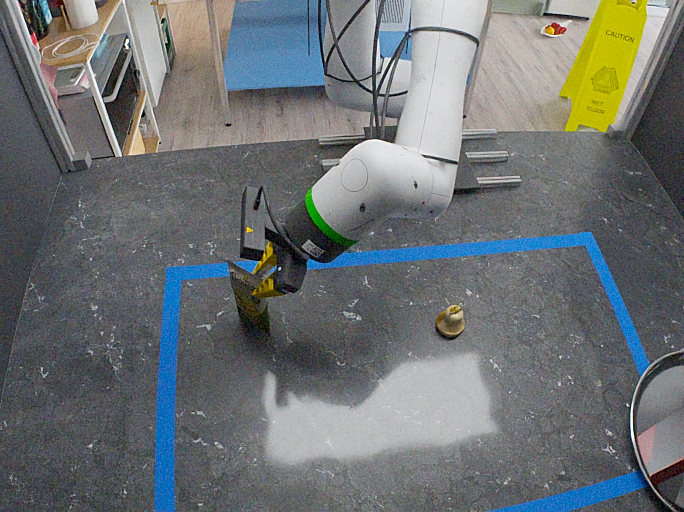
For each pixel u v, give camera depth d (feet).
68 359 2.904
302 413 2.763
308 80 8.267
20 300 3.114
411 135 2.362
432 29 2.256
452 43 2.253
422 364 2.966
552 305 3.236
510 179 3.914
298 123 8.696
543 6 11.719
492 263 3.450
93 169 3.994
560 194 3.907
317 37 9.251
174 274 3.337
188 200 3.771
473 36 2.267
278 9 10.066
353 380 2.896
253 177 3.936
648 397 2.790
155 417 2.708
